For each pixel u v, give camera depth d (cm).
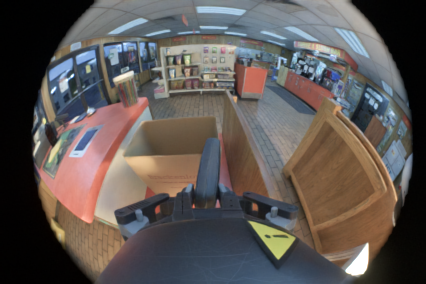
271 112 245.4
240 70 252.9
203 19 218.7
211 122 43.0
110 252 39.2
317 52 210.9
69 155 18.4
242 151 34.8
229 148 55.2
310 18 80.8
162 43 456.0
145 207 6.6
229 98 49.5
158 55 494.2
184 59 229.2
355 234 24.4
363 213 26.1
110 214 19.5
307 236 71.2
